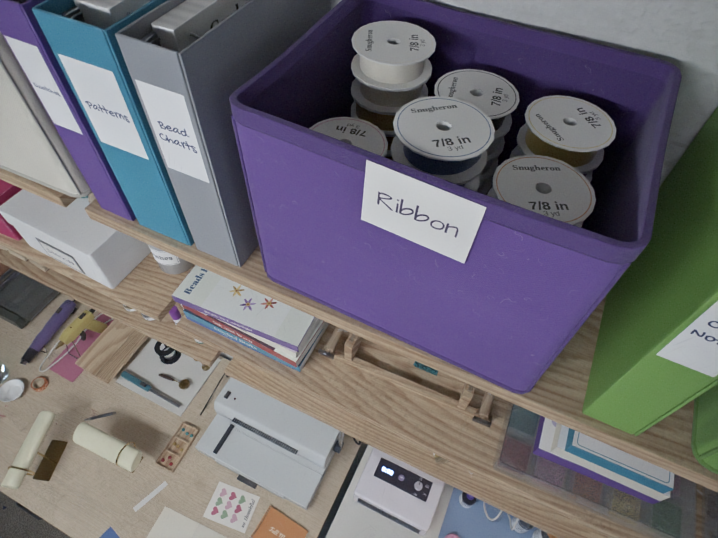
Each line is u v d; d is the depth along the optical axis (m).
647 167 0.343
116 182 0.523
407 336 0.473
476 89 0.433
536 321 0.364
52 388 1.496
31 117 0.495
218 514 1.298
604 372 0.427
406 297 0.429
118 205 0.553
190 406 1.475
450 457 0.739
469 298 0.384
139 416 1.452
